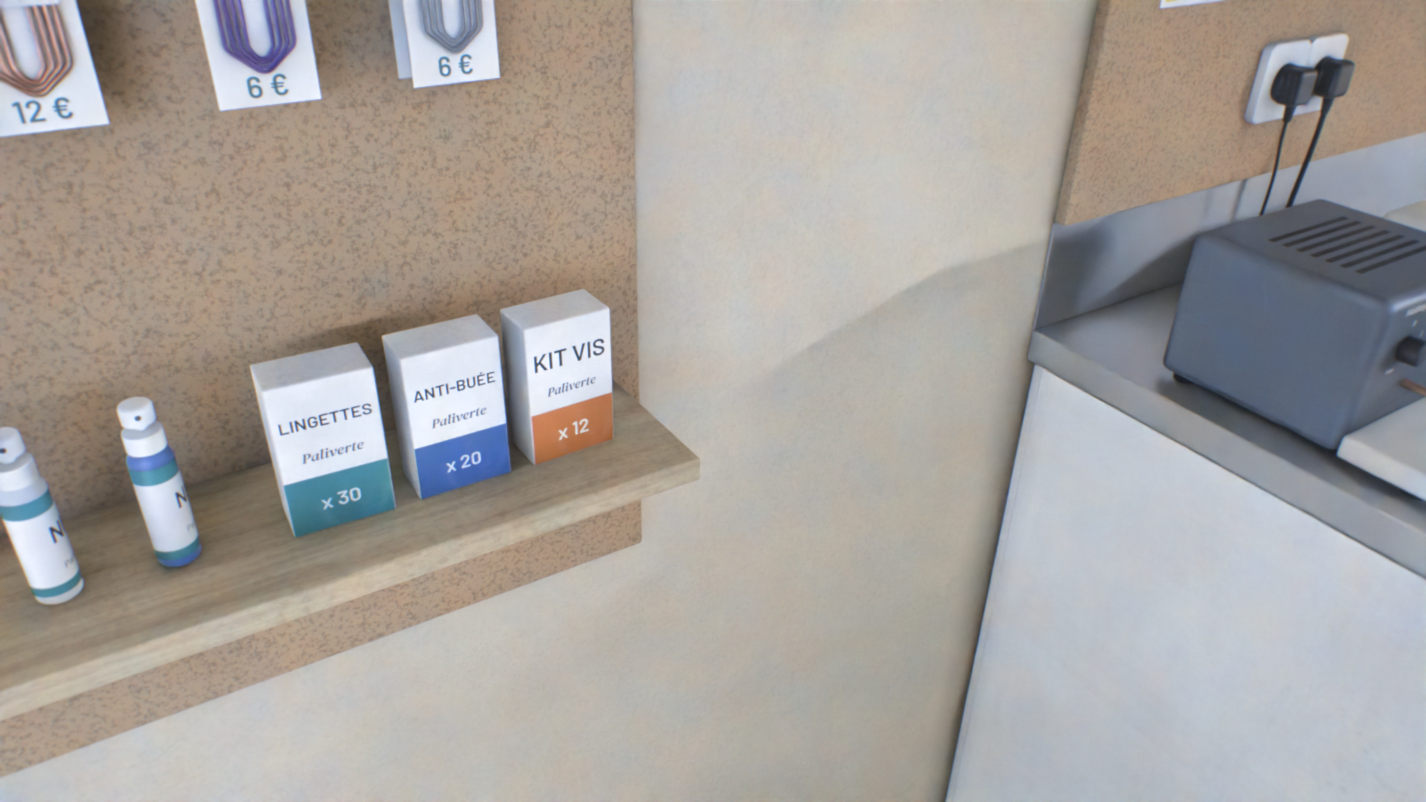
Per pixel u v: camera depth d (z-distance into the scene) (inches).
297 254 24.78
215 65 20.29
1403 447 33.81
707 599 39.67
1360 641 34.46
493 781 37.68
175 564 23.00
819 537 41.74
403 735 34.31
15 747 26.45
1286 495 35.36
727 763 45.34
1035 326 43.06
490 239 27.34
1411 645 33.03
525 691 36.51
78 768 28.38
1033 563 46.79
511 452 27.38
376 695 32.93
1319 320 34.04
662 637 39.22
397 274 26.37
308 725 32.00
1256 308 35.80
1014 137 37.50
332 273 25.44
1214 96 41.91
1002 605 49.34
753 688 43.90
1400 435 34.44
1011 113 36.86
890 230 36.17
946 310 39.74
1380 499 33.30
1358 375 33.48
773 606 42.11
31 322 22.34
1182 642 40.78
